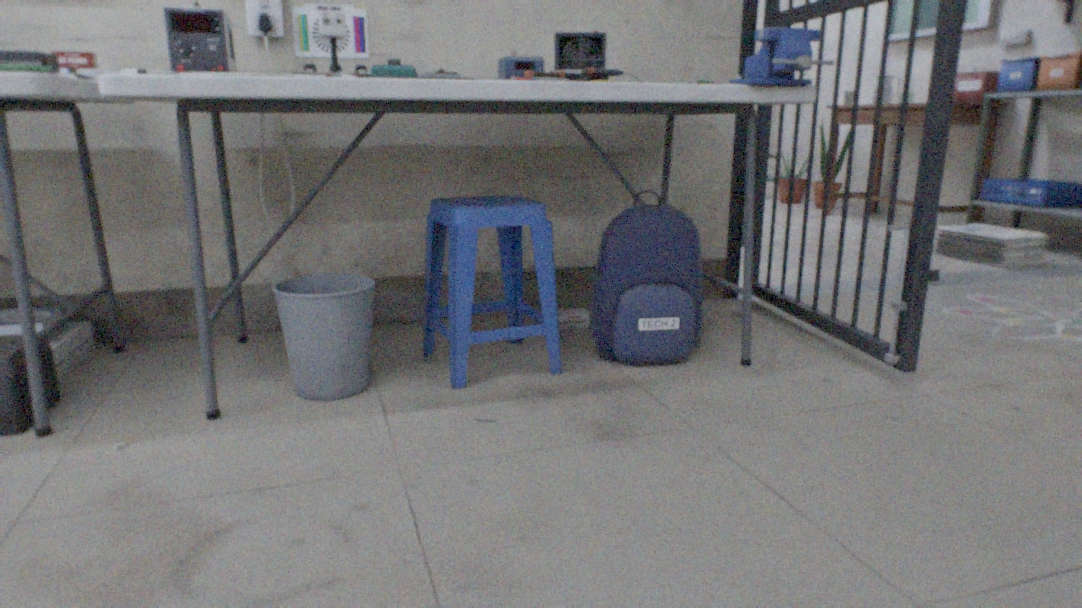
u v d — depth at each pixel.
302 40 2.133
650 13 2.404
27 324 1.498
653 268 1.945
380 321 2.401
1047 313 2.542
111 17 1.991
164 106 2.078
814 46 5.900
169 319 2.218
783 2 6.256
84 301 1.835
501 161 2.384
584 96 1.648
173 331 2.230
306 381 1.727
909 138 4.997
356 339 1.731
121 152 2.076
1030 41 4.094
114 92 1.393
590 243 2.541
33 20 1.944
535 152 2.409
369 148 2.260
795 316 2.372
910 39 1.791
